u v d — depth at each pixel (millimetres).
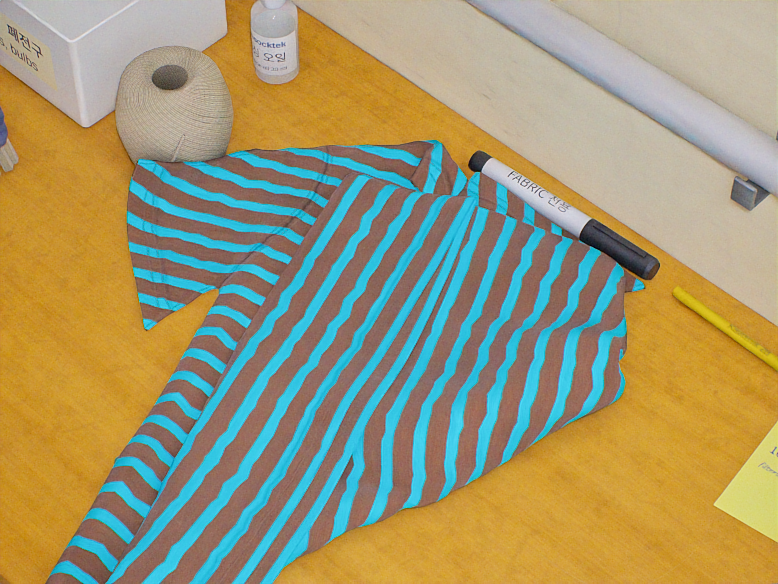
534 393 1035
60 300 1131
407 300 1105
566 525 1031
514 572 1012
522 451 1053
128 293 1134
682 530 1029
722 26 1009
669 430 1071
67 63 1182
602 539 1025
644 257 1130
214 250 1150
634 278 1136
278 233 1152
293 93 1241
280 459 1041
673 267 1147
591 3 1076
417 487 1033
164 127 1143
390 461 1034
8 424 1074
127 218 1157
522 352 1054
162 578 977
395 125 1223
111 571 1001
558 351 1043
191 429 1063
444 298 1113
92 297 1132
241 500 1021
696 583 1008
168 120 1141
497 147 1210
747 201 1007
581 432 1070
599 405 1046
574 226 1152
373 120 1226
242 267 1133
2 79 1250
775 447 1063
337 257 1135
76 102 1205
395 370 1068
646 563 1016
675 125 1029
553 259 1116
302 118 1227
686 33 1033
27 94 1241
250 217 1167
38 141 1214
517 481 1049
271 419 1055
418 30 1213
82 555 995
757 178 1005
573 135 1159
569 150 1171
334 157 1198
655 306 1128
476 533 1028
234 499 1021
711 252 1127
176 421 1059
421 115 1229
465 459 1034
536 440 1051
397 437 1034
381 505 1022
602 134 1138
